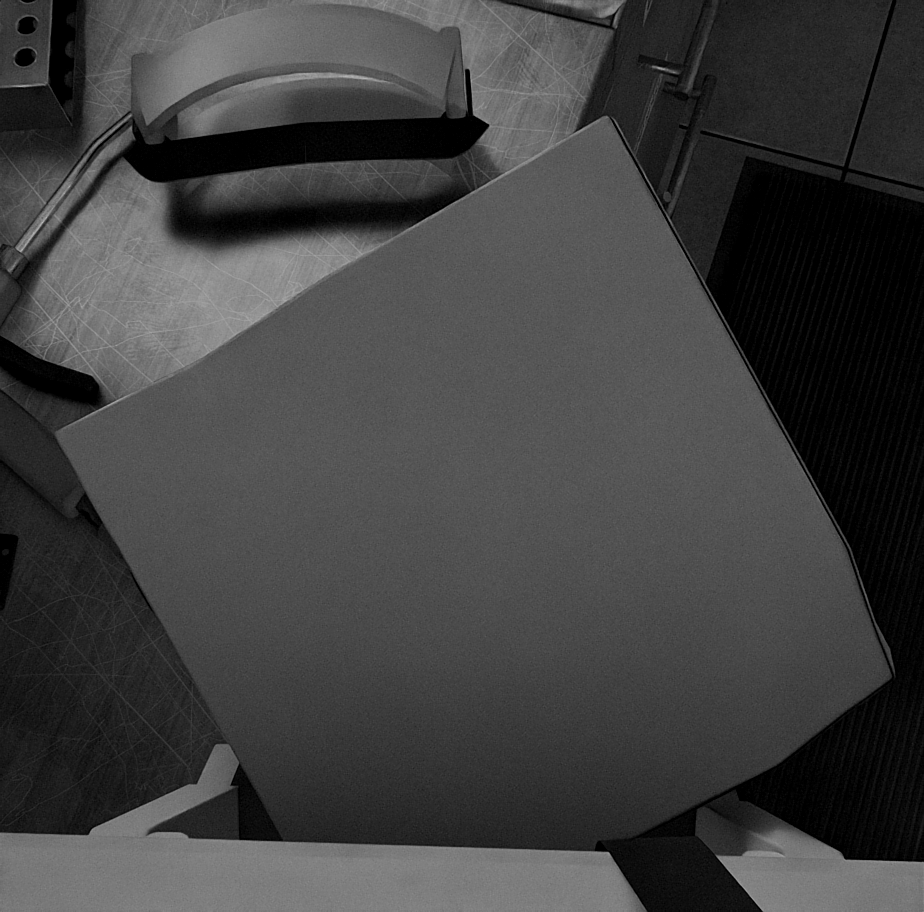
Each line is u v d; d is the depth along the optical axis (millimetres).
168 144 688
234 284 701
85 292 704
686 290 192
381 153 679
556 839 200
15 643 647
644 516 195
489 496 196
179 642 202
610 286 193
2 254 693
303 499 199
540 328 194
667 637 196
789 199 1676
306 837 203
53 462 654
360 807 202
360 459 197
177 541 201
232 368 200
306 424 198
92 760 627
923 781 1448
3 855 174
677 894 163
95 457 201
